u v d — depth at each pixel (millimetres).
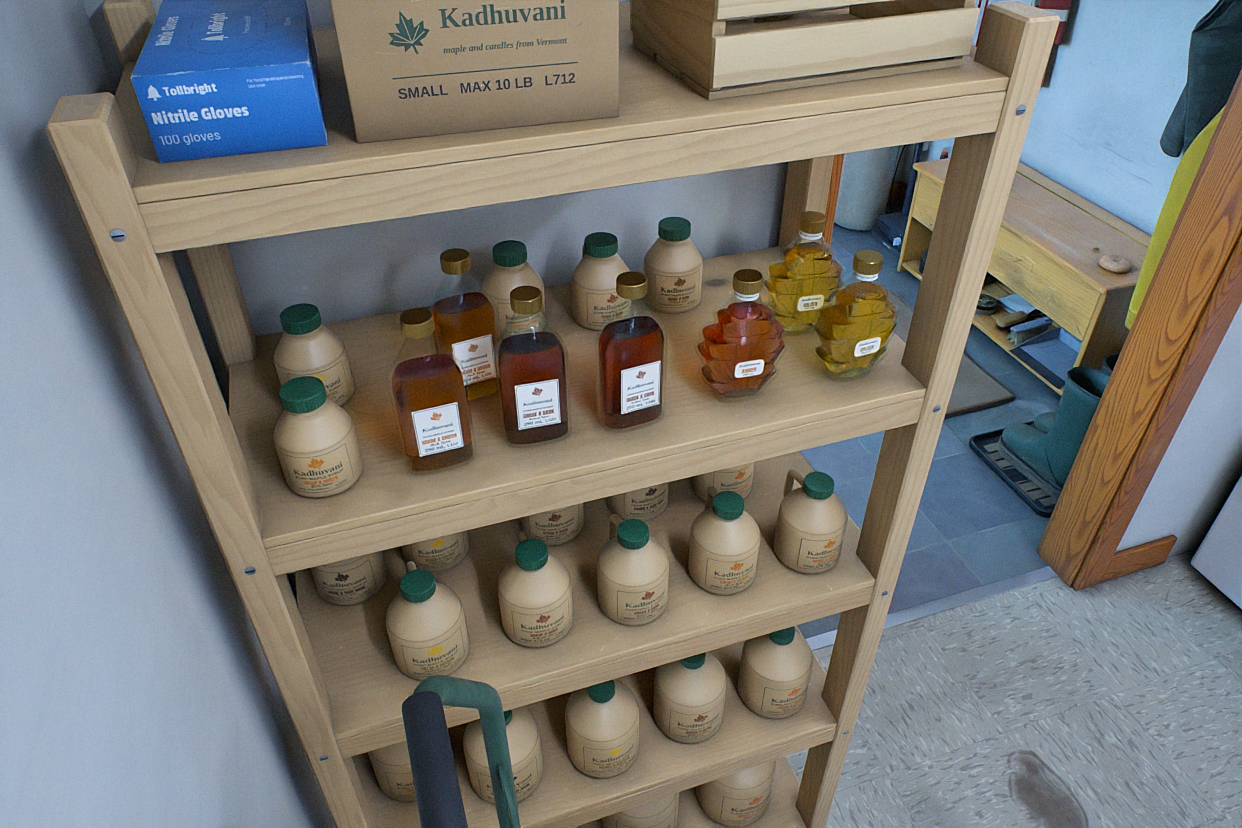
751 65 731
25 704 440
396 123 668
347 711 1054
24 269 563
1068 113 3103
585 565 1236
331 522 842
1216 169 1680
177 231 632
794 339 1089
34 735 442
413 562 1100
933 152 3840
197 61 629
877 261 931
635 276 861
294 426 827
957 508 2528
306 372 935
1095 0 2903
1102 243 2821
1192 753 1929
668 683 1353
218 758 770
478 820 1306
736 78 733
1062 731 1971
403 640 1039
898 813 1824
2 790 401
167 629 702
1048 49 780
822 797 1574
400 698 1068
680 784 1378
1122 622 2209
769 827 1661
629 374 897
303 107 645
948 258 923
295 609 941
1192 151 1912
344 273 1125
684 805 1694
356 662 1109
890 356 1059
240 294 1041
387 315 1135
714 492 1192
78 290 662
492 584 1209
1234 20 2326
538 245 1193
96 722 523
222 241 647
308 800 1157
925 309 979
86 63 830
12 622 445
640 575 1102
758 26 897
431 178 670
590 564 1237
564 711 1449
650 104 737
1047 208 3023
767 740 1407
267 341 1088
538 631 1101
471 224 1142
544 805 1324
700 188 1223
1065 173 3170
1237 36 2349
